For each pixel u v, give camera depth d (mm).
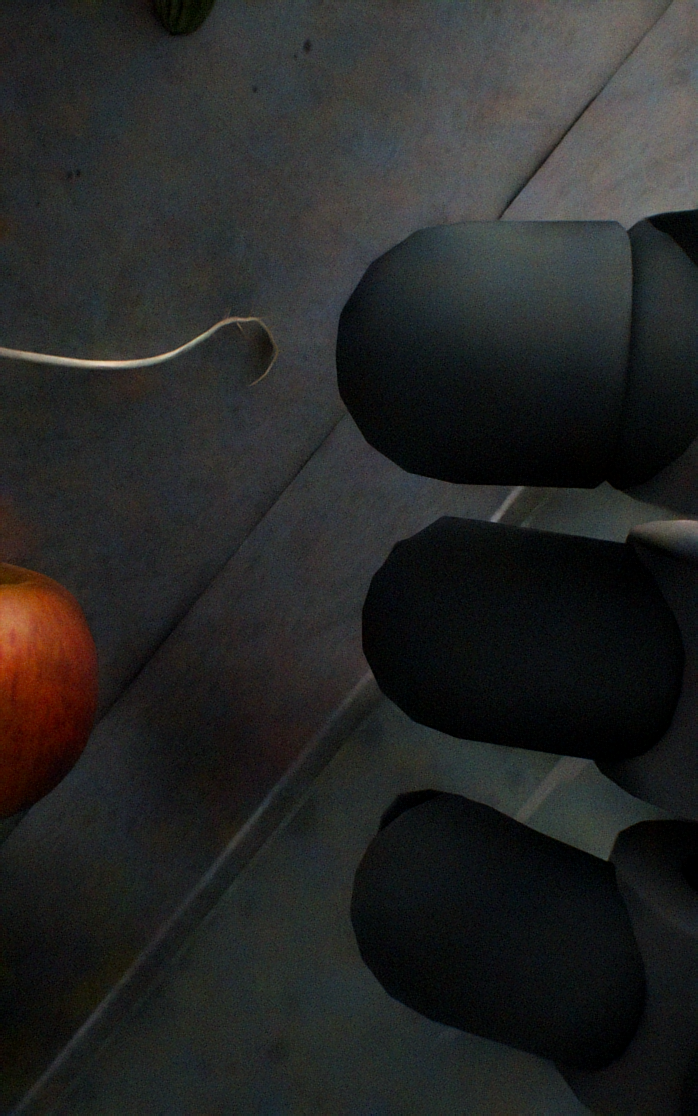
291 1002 259
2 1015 297
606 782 236
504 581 95
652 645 92
